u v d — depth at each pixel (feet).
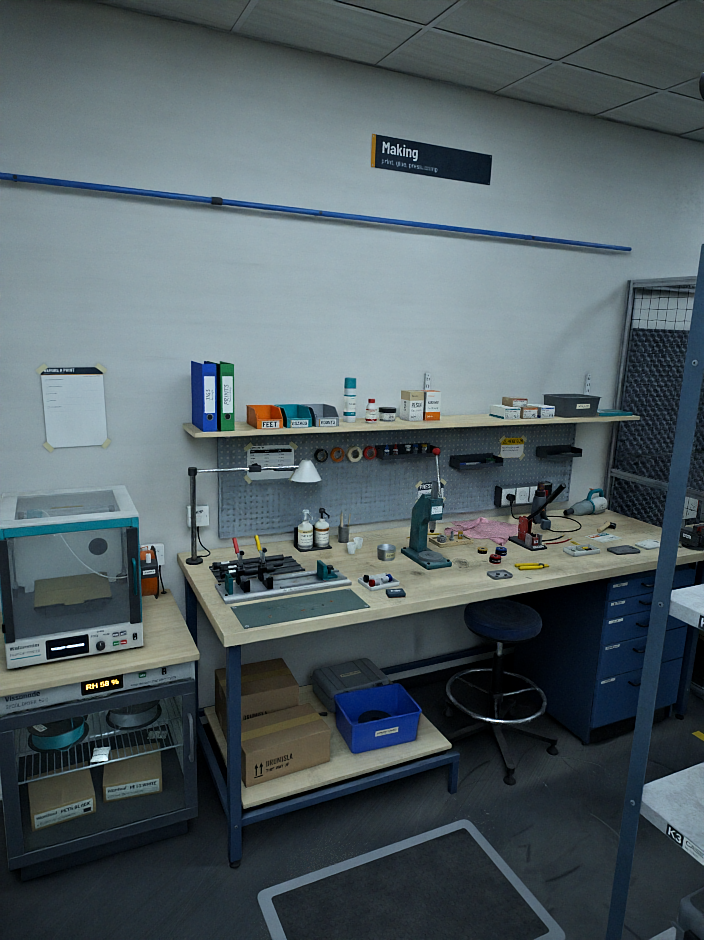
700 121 10.391
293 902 6.864
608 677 9.407
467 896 7.010
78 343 7.780
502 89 9.298
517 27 7.428
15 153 7.124
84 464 8.087
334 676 9.501
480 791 8.657
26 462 7.798
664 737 9.971
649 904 7.015
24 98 7.058
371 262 9.198
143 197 7.763
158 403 8.324
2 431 7.620
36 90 7.091
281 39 7.948
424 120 9.108
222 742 8.458
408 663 10.761
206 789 8.519
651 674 3.970
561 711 10.046
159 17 7.455
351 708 8.942
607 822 8.181
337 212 8.668
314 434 9.260
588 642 9.441
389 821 8.073
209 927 6.571
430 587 7.929
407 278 9.493
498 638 8.820
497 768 9.127
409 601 7.497
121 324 7.943
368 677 9.484
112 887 6.996
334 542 9.475
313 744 7.981
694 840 3.798
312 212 8.502
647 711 4.014
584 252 10.806
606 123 10.467
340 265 9.007
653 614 3.931
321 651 10.161
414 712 8.480
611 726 9.886
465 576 8.327
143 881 7.084
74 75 7.214
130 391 8.147
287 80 8.204
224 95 7.921
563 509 11.716
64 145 7.307
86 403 7.934
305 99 8.347
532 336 10.694
